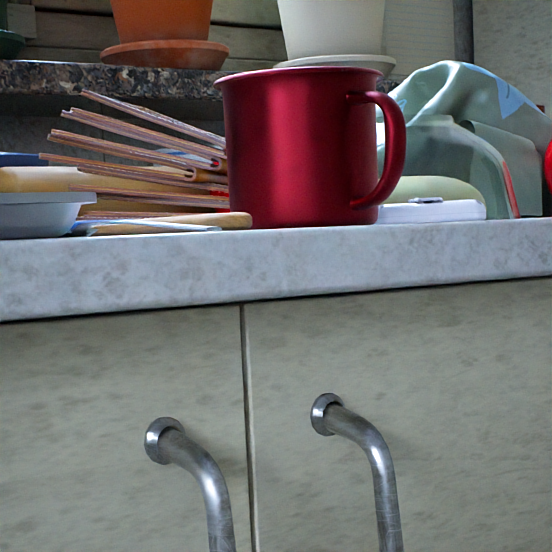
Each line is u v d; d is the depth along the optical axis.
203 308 0.564
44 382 0.517
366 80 0.655
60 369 0.521
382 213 0.706
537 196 0.917
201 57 1.100
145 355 0.546
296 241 0.558
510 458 0.692
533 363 0.700
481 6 1.484
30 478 0.515
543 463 0.709
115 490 0.539
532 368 0.700
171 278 0.519
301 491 0.602
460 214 0.704
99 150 0.788
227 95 0.663
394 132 0.628
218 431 0.571
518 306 0.691
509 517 0.693
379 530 0.580
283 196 0.645
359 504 0.625
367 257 0.584
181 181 0.776
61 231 0.515
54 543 0.522
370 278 0.586
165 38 1.100
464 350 0.667
